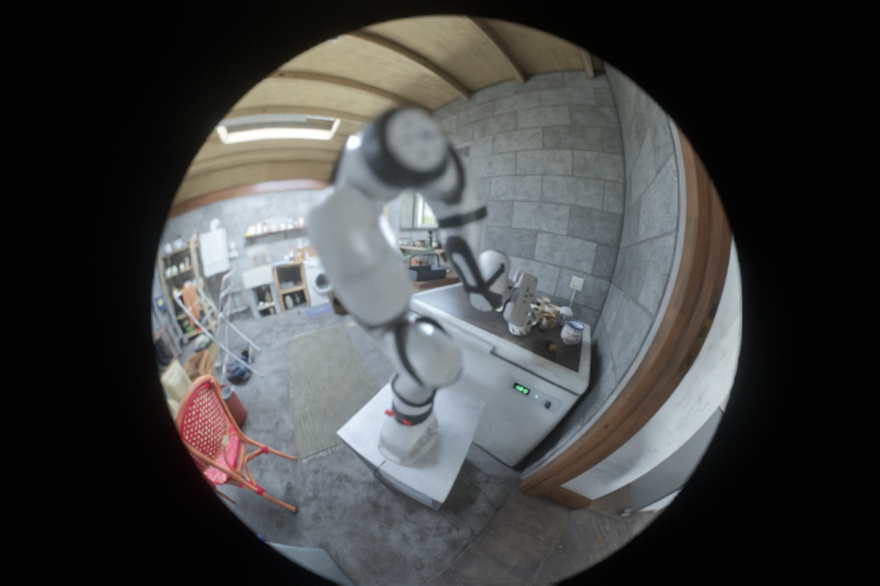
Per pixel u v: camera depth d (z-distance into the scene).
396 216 2.199
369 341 1.945
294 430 0.762
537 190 0.976
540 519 0.416
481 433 0.850
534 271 1.191
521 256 1.230
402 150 0.112
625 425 0.254
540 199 0.988
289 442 0.668
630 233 0.507
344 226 0.152
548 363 0.516
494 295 0.414
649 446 0.214
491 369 0.689
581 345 0.618
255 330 1.692
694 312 0.122
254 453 0.331
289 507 0.274
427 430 0.415
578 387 0.436
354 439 0.392
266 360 1.271
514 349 0.594
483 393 0.757
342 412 1.033
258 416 0.711
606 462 0.336
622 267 0.606
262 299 2.214
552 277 1.105
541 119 0.693
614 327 0.543
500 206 1.215
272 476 0.399
